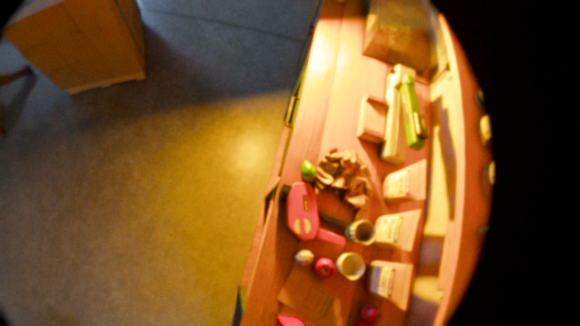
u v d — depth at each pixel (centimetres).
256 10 222.1
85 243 169.6
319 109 98.2
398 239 70.3
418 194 70.8
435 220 79.7
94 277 163.3
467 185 47.7
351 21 110.8
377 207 87.3
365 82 101.3
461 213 46.5
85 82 189.3
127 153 186.8
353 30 109.2
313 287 80.6
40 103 201.9
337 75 102.4
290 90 197.8
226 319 155.0
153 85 202.2
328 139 94.7
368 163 91.8
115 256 167.0
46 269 164.8
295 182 90.6
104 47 158.9
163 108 196.2
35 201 178.5
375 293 73.6
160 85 202.0
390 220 77.2
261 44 210.8
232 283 161.0
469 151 49.8
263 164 182.0
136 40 183.6
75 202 177.6
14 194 180.3
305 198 84.9
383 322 76.7
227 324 154.2
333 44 106.9
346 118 96.9
